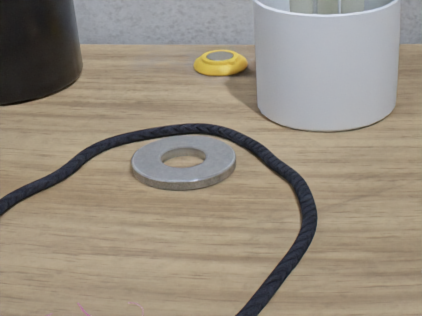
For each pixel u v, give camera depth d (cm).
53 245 30.8
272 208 31.9
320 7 42.1
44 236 31.5
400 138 36.2
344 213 30.8
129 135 38.6
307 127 37.8
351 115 37.1
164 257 29.3
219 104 42.1
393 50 37.0
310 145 36.7
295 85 37.2
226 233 30.5
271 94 38.7
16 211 33.6
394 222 29.5
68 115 42.5
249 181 34.2
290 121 38.2
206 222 31.4
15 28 42.6
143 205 33.2
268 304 25.7
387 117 38.4
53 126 41.4
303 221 29.9
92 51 51.3
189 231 30.9
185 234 30.7
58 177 35.4
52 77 44.7
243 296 26.4
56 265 29.4
